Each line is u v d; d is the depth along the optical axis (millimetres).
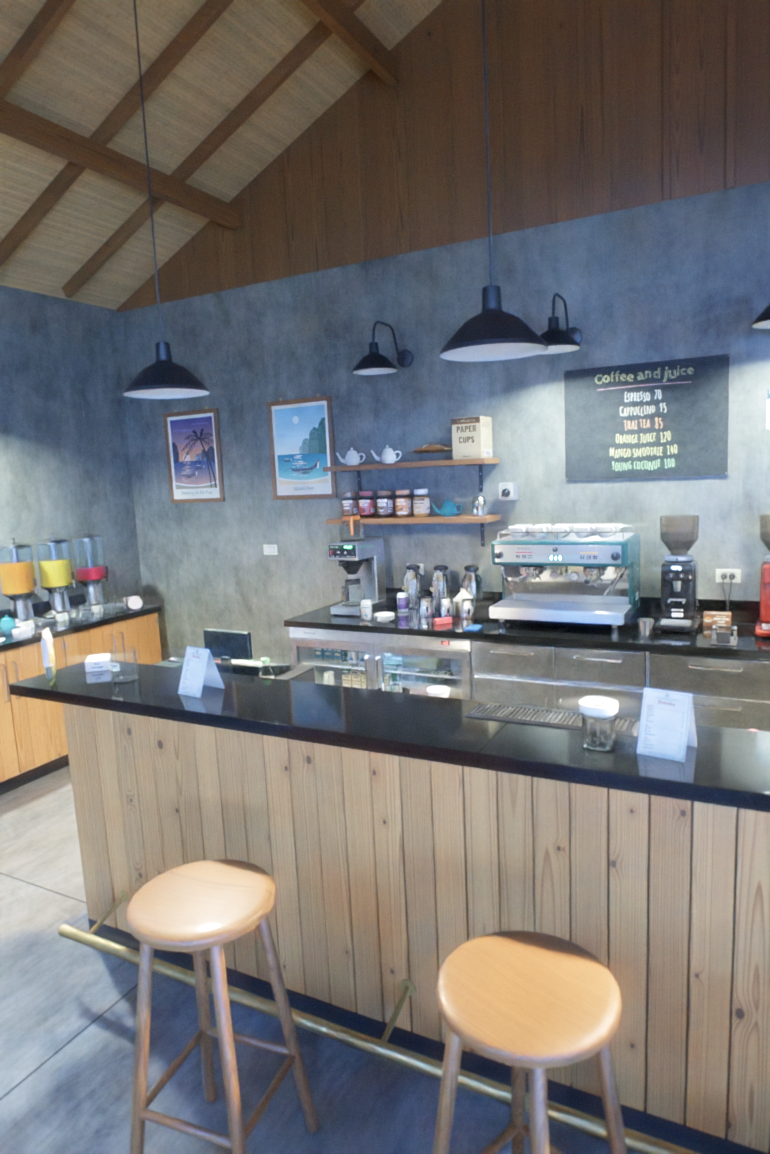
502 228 4152
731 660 3299
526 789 1857
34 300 4990
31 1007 2472
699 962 1716
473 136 4161
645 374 3913
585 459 4127
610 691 3579
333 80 4349
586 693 3636
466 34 4093
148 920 1657
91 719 2605
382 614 4277
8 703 4179
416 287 4458
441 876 2016
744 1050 1697
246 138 4493
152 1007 2450
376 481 4786
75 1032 2350
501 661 3823
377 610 4602
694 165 3670
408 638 4062
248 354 5107
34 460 5025
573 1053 1235
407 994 2104
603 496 4126
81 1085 2137
